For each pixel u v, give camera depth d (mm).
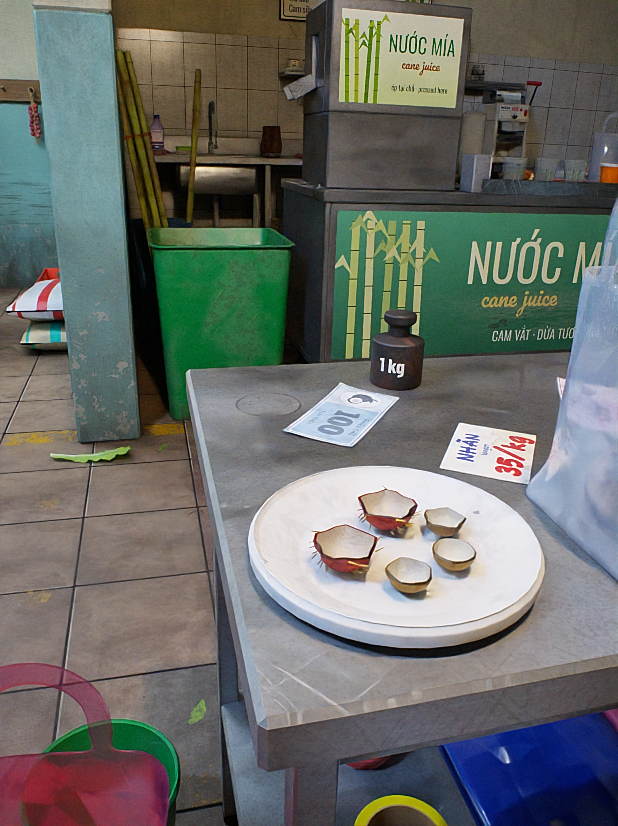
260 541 397
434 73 2087
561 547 429
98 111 1797
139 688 1204
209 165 3845
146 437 2215
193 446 2164
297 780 343
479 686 318
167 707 1166
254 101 4230
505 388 710
